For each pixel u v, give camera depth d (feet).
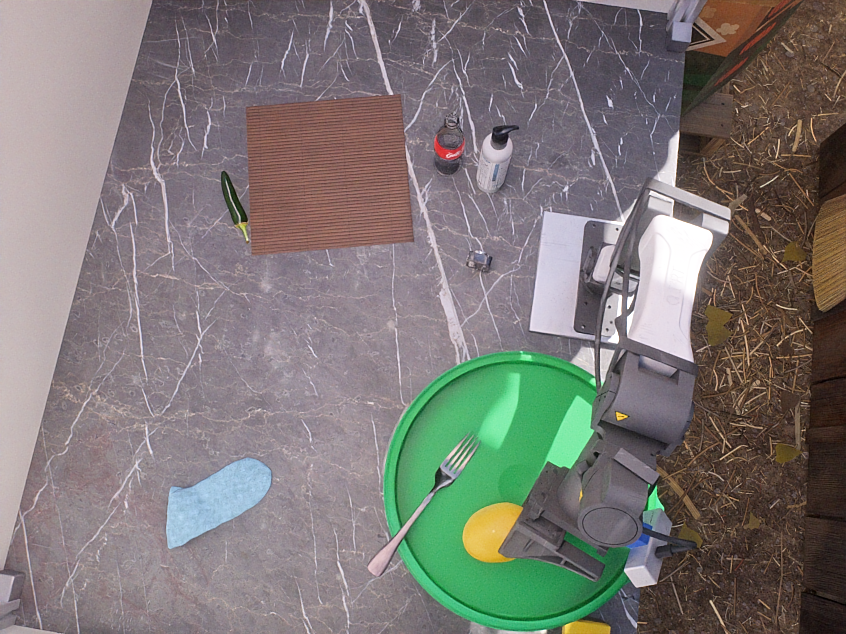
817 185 7.025
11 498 3.730
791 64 7.304
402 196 4.172
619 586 2.743
